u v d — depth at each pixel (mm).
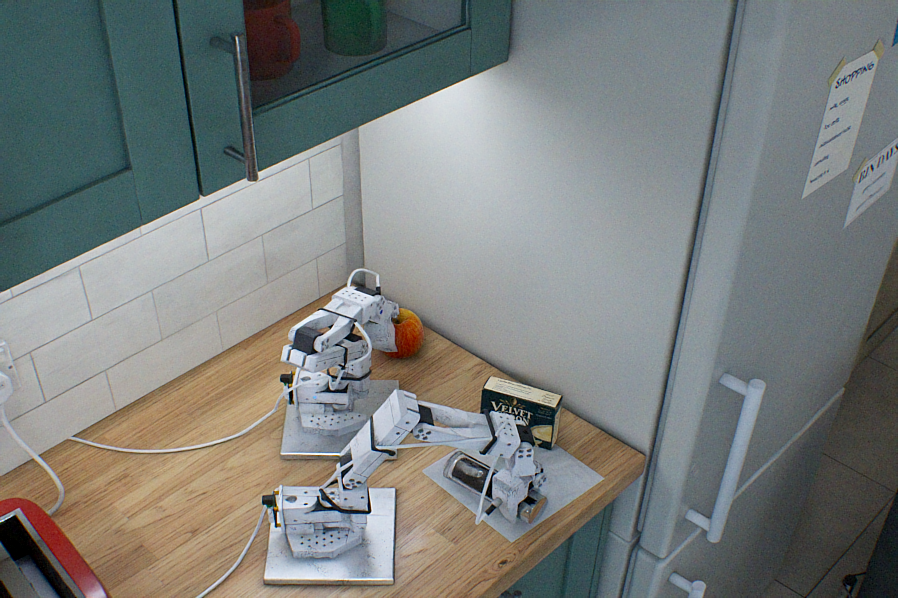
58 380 1530
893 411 2952
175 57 1018
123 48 971
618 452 1595
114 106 1004
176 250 1581
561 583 1729
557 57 1354
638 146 1335
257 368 1729
